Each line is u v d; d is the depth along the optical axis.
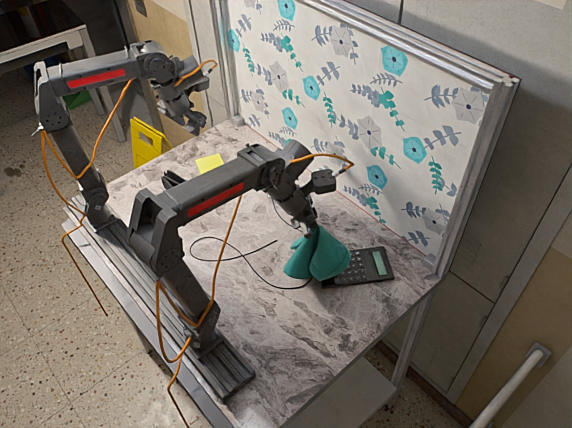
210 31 1.796
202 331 1.017
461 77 0.873
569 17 0.841
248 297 1.217
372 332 1.142
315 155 0.943
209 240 1.342
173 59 1.133
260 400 1.046
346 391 1.747
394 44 0.951
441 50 0.898
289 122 1.450
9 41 2.409
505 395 1.179
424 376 1.912
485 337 1.483
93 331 2.198
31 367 2.095
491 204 1.196
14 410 1.975
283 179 0.932
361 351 1.111
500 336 1.432
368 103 1.142
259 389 1.062
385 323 1.156
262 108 1.529
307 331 1.149
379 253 1.281
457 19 1.006
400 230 1.306
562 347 1.263
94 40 3.141
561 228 1.075
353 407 1.709
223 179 0.840
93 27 3.090
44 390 2.026
